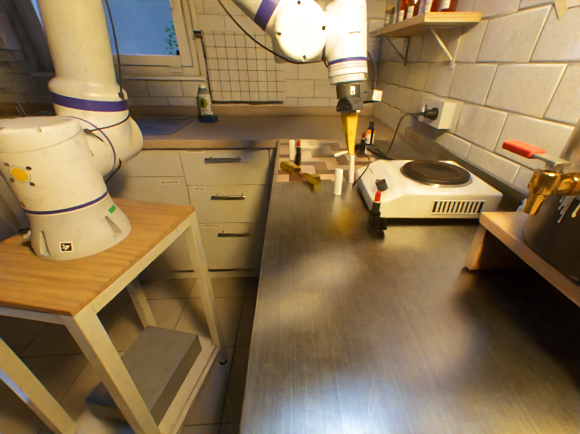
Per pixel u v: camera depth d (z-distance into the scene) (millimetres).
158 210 849
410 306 412
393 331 374
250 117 1712
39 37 1528
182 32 1538
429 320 390
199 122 1564
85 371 1248
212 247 1576
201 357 1143
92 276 592
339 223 617
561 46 554
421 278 465
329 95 1726
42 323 1469
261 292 433
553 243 306
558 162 249
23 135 523
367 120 1676
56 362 1286
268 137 1280
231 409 1115
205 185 1379
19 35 1508
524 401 301
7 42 1448
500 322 389
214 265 1644
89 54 641
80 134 604
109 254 658
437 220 634
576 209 281
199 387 1053
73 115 671
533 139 613
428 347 353
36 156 544
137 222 786
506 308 411
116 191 1370
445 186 614
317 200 715
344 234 579
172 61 1607
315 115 1771
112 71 699
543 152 272
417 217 619
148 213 832
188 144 1239
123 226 716
